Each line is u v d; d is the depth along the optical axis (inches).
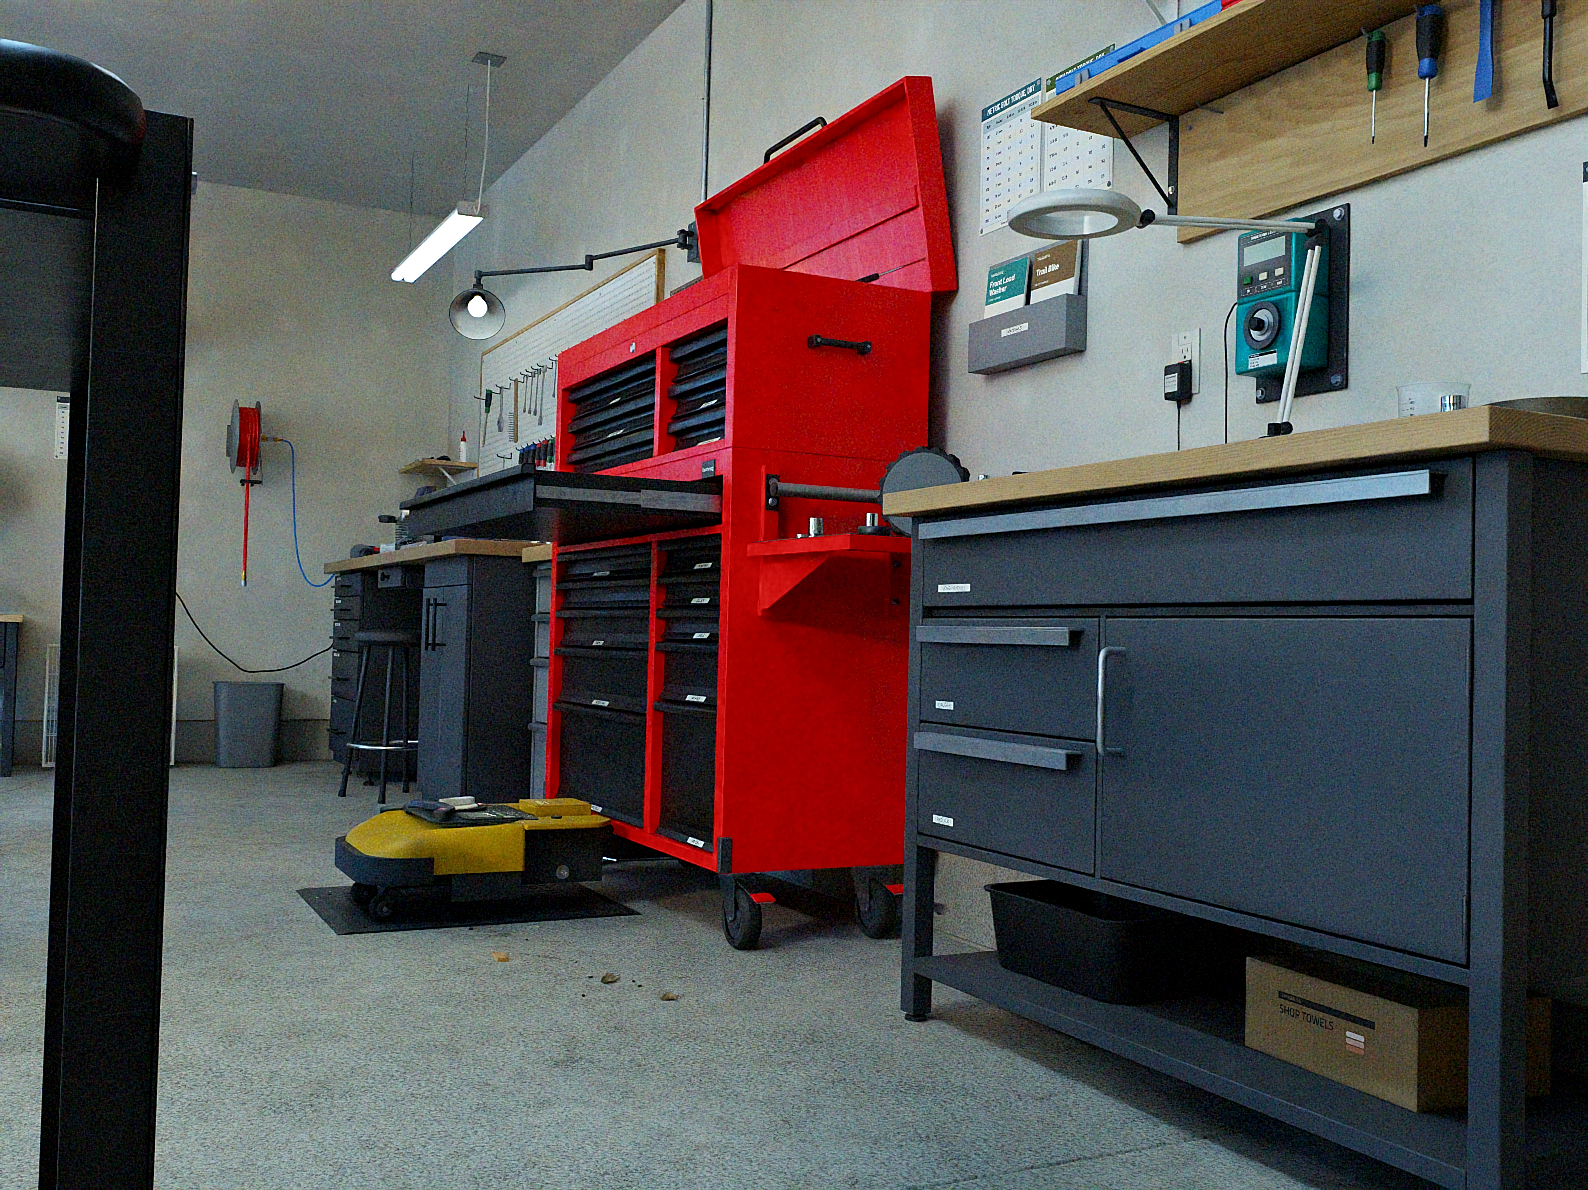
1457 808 61.29
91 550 23.63
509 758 178.38
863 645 123.58
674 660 129.83
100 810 23.64
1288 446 67.71
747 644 118.61
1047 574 86.79
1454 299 83.28
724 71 175.87
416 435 287.12
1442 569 62.37
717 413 122.87
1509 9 79.88
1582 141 76.64
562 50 204.81
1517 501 59.99
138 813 23.90
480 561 177.06
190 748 267.50
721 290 121.20
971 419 126.28
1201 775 74.77
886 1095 82.43
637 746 137.03
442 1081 82.91
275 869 153.22
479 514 125.96
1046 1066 88.89
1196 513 74.08
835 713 122.26
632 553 137.25
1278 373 92.84
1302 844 68.68
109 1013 23.66
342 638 240.67
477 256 274.90
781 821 119.81
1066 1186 69.29
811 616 121.34
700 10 183.16
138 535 23.96
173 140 24.28
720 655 118.76
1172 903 76.43
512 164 255.47
